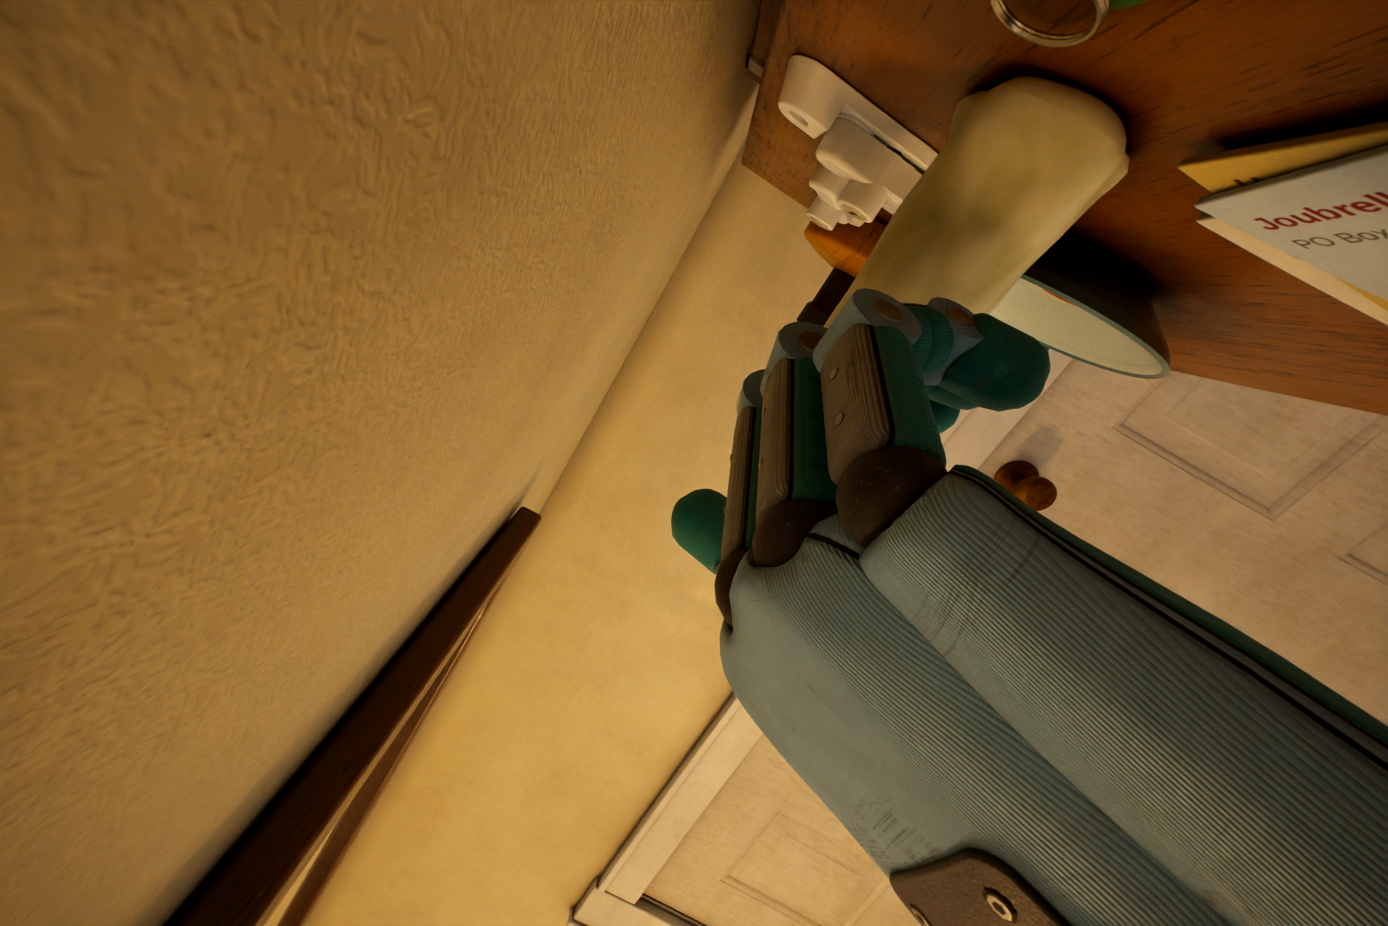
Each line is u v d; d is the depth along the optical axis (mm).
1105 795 58
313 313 82
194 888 215
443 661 341
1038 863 62
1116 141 156
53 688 81
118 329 58
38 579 67
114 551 75
